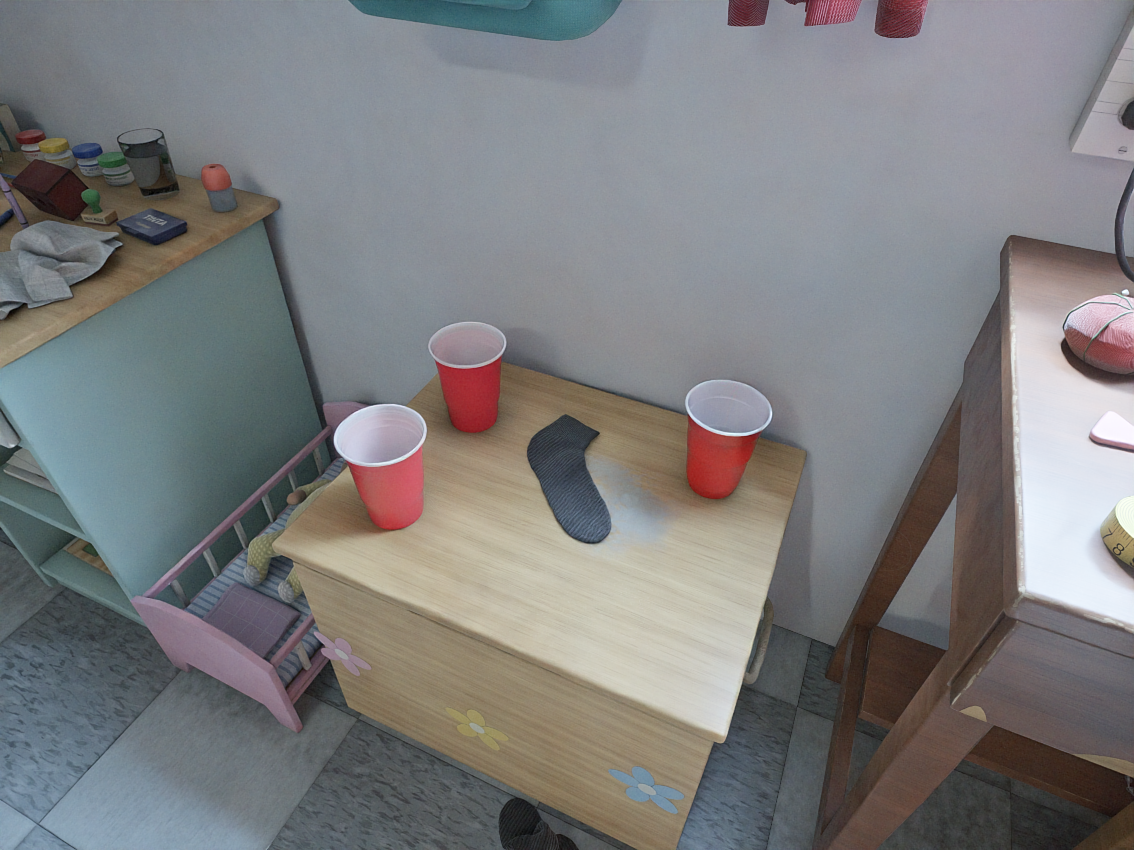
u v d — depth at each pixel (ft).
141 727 3.461
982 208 2.265
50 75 3.690
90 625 3.872
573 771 2.782
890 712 2.973
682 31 2.316
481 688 2.668
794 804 3.249
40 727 3.452
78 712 3.511
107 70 3.498
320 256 3.672
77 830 3.118
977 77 2.064
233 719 3.498
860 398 2.863
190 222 3.302
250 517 4.116
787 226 2.562
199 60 3.221
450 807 3.214
